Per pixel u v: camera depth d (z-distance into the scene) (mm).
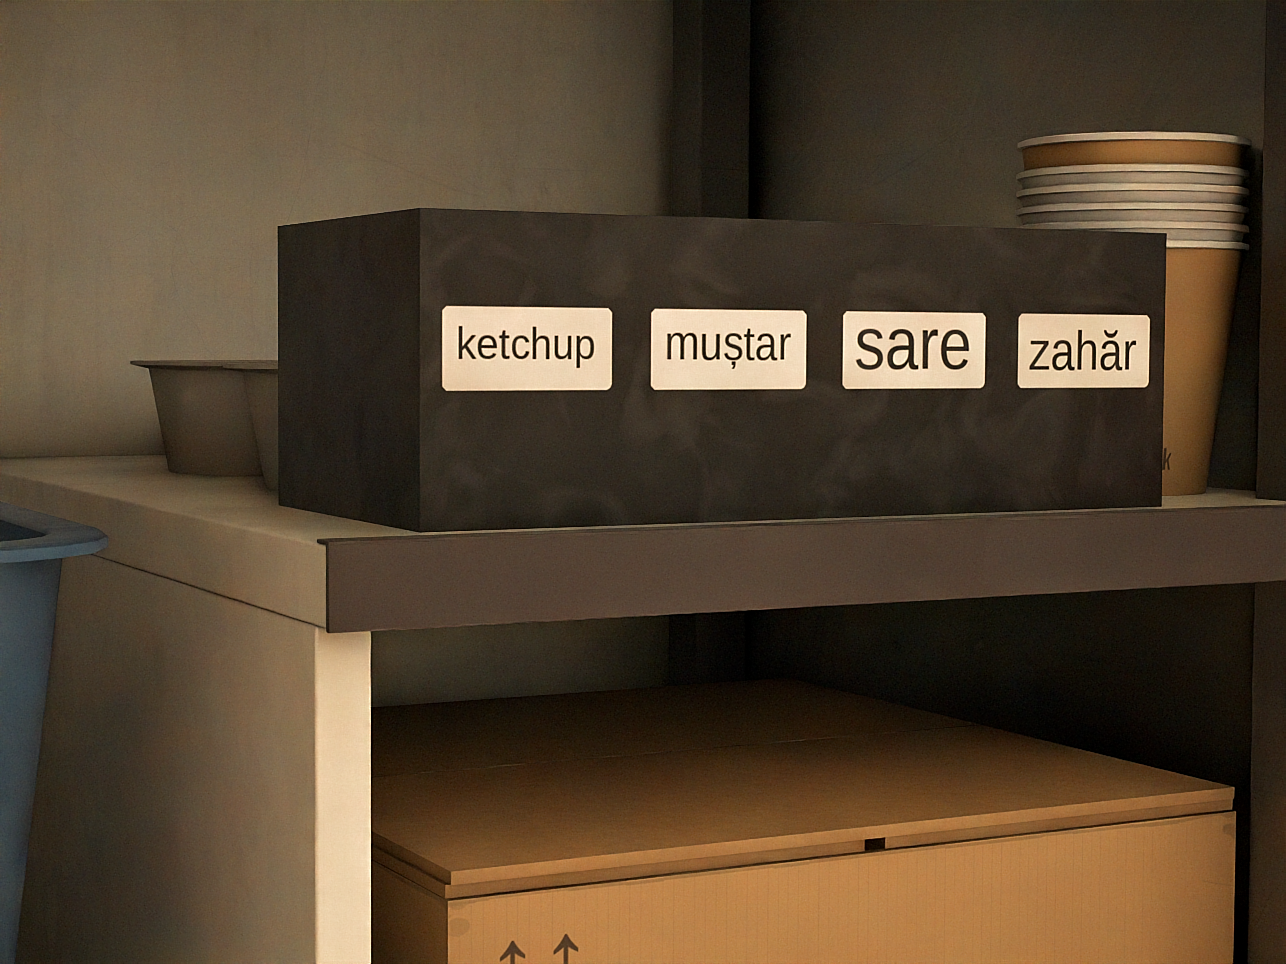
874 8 1081
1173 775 843
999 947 777
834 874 745
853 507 717
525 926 696
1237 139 821
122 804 791
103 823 814
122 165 1080
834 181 1115
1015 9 987
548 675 1196
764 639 1182
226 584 684
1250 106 862
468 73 1158
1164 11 903
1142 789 816
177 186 1093
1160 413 771
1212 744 888
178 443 933
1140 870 803
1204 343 824
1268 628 813
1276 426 807
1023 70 983
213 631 697
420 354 649
